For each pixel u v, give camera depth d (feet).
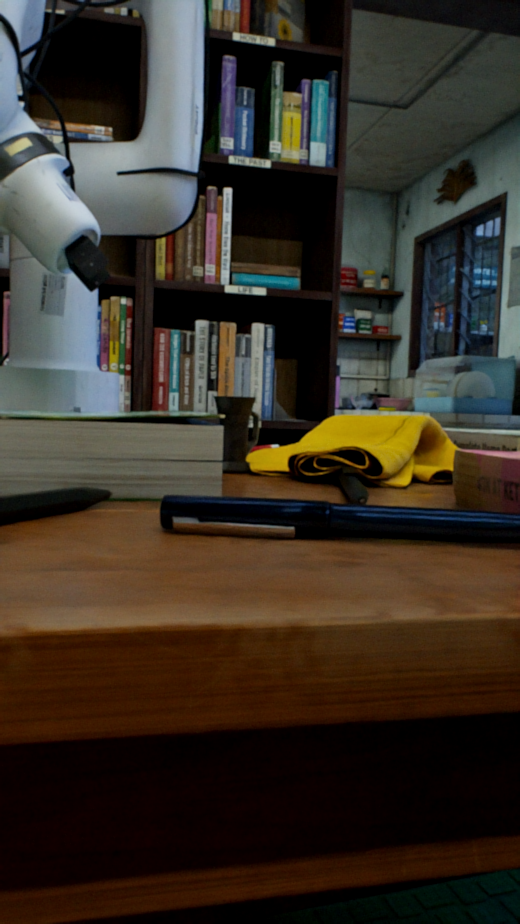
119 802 0.668
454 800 0.746
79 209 1.708
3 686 0.504
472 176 14.814
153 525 0.955
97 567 0.699
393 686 0.571
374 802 0.726
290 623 0.549
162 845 0.680
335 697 0.561
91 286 1.834
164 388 5.796
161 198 2.129
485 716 0.747
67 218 1.679
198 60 2.136
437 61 11.474
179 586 0.637
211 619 0.541
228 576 0.681
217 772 0.687
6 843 0.647
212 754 0.684
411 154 15.619
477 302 19.107
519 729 0.757
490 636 0.587
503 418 12.761
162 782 0.675
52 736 0.514
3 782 0.643
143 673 0.525
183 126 2.102
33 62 6.155
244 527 0.886
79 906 0.667
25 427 1.159
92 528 0.915
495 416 12.723
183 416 1.197
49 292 2.171
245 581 0.664
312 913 1.783
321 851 0.717
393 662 0.569
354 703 0.565
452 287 18.916
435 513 0.886
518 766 0.761
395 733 0.726
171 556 0.762
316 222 6.458
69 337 2.204
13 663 0.504
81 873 0.665
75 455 1.175
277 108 5.821
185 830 0.684
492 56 11.252
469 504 1.246
